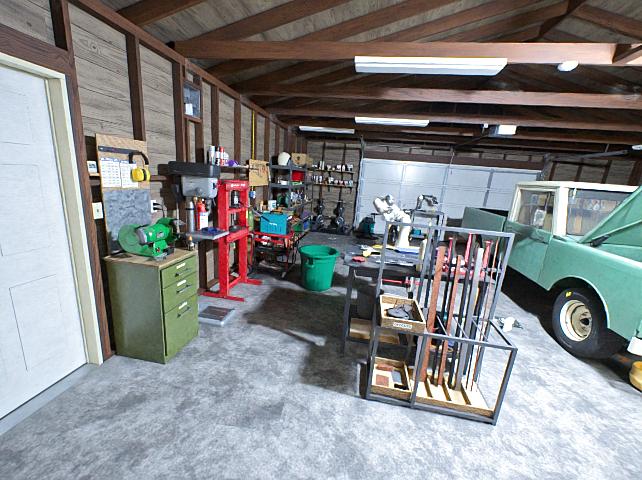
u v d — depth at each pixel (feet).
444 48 7.547
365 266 7.365
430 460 5.347
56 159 5.870
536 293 14.630
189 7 6.945
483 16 10.671
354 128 19.563
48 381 6.258
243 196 11.960
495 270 6.648
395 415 6.309
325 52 8.072
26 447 4.995
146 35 7.345
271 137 18.102
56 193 5.970
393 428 5.974
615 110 18.214
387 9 9.484
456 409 6.404
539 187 11.798
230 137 12.879
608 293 7.971
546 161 23.497
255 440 5.464
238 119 12.977
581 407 6.994
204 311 9.776
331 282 13.151
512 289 14.936
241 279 12.711
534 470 5.316
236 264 14.760
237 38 8.669
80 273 6.520
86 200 6.278
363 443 5.581
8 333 5.419
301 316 10.343
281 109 16.300
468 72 7.676
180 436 5.423
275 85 12.285
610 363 8.956
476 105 23.442
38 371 6.029
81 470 4.700
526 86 19.148
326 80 13.967
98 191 6.837
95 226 6.866
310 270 12.321
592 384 7.885
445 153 24.696
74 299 6.624
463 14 10.764
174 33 8.527
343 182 26.549
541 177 23.320
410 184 25.374
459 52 7.509
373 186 26.079
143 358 7.388
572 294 9.421
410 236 24.564
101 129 6.728
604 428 6.413
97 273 6.754
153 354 7.295
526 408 6.819
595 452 5.792
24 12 5.044
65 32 5.476
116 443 5.192
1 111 4.930
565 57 7.139
